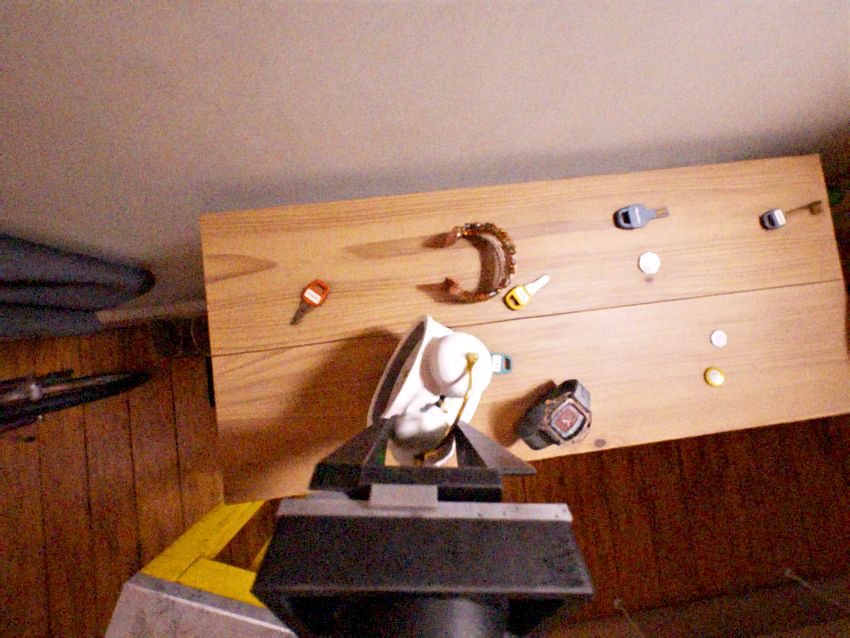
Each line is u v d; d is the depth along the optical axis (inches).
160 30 6.61
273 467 12.30
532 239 13.35
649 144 13.64
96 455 41.33
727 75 10.01
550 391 13.02
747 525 45.13
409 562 3.21
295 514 3.57
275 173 12.34
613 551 43.97
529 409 12.93
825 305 13.85
